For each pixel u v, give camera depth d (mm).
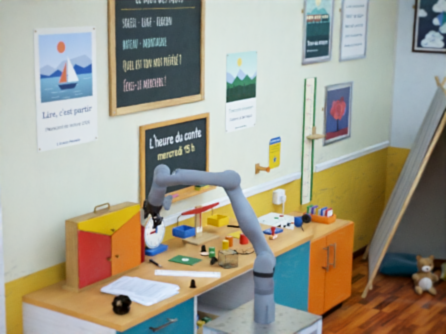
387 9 6929
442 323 5733
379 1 6786
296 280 4992
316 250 5423
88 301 3946
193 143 4950
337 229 5651
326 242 5528
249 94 5396
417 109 7104
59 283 4174
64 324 3880
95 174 4317
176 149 4823
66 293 4044
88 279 4074
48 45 3938
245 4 5233
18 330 4025
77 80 4120
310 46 5950
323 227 5685
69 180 4169
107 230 4140
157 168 3932
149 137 4610
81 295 4020
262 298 4007
